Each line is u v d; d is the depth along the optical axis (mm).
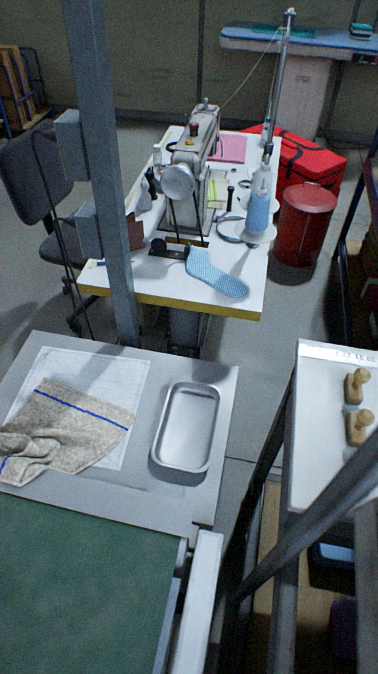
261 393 1800
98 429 952
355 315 1896
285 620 610
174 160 1142
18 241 2529
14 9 3293
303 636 1031
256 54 3214
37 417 972
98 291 1158
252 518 1255
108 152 729
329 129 3541
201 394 1024
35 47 3510
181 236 1302
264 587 1111
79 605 666
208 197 1434
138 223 1180
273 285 2276
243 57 3252
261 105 3515
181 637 629
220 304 1097
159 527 761
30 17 3322
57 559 714
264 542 1192
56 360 1094
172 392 1012
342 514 391
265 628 1044
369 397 753
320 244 2291
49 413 981
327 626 1046
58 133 710
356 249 2240
